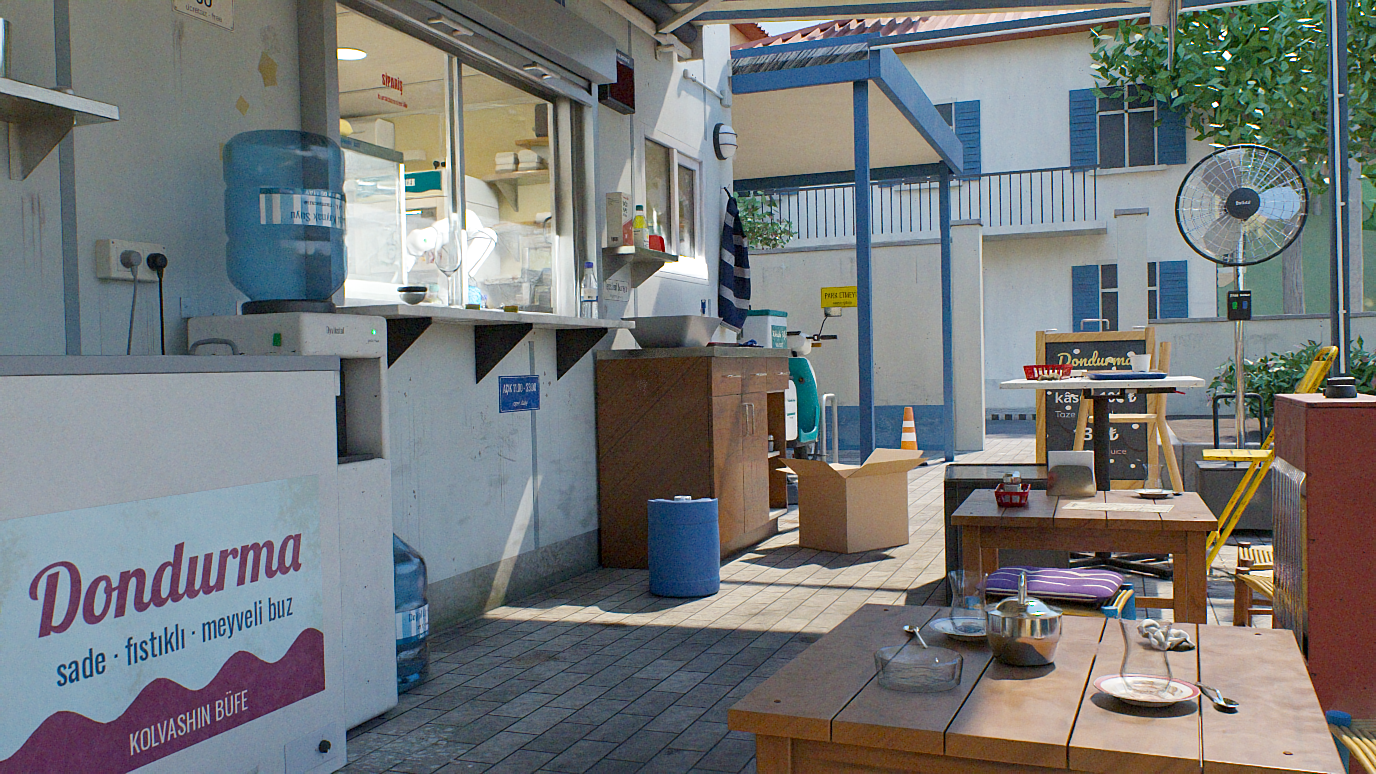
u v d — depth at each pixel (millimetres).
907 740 1193
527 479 4211
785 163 9301
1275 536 2205
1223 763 1072
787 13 5293
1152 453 5363
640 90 5266
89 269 2429
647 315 5308
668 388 4623
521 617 3829
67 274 2376
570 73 4424
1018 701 1277
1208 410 9769
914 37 6036
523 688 2972
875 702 1286
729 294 6219
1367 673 1851
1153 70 17615
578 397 4618
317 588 2217
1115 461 5420
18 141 2261
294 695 2151
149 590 1834
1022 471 4072
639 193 5238
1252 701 1257
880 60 6153
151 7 2595
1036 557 3775
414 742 2557
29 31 2302
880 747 1206
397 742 2560
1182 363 9831
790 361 8518
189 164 2695
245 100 2872
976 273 10393
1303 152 8067
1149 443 5376
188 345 2595
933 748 1182
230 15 2823
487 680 3057
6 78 2030
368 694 2670
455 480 3755
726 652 3296
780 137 8234
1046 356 5628
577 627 3661
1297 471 1975
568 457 4527
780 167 9484
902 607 1781
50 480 1668
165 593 1865
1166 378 4335
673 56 5667
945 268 9338
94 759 1732
